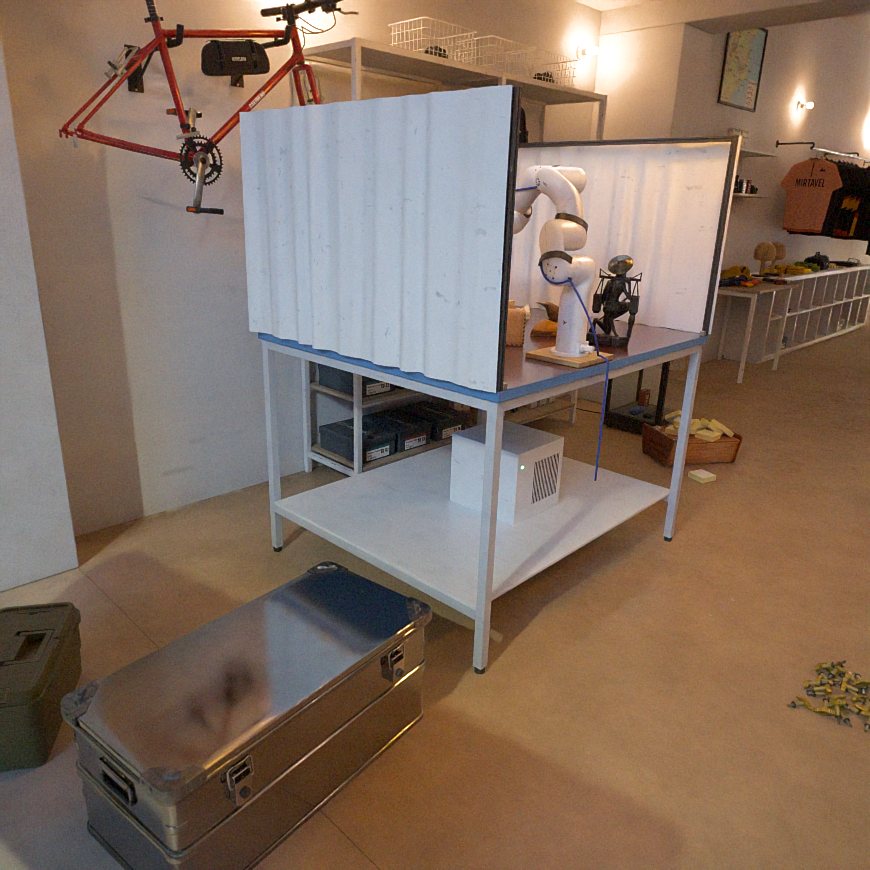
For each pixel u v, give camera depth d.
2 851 1.541
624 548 2.995
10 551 2.505
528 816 1.672
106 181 2.689
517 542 2.522
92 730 1.421
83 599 2.493
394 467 3.185
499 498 2.664
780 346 6.370
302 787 1.606
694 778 1.800
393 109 1.882
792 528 3.236
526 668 2.203
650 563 2.876
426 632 2.369
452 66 3.180
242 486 3.474
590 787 1.761
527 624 2.433
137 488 3.085
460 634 2.364
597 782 1.777
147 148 2.389
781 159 6.785
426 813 1.671
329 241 2.184
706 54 4.460
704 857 1.582
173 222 2.910
